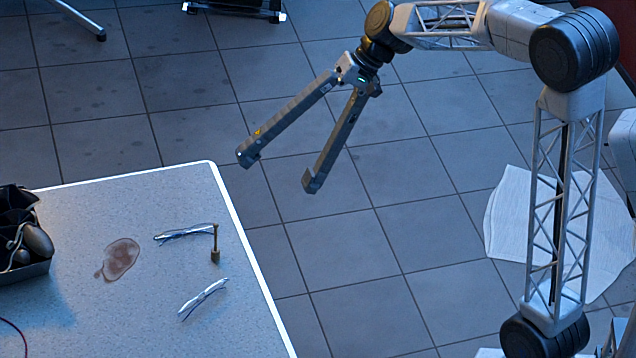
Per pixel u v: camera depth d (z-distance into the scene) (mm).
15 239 2360
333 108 4108
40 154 3635
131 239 2547
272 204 3708
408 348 3416
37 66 3918
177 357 2355
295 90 4132
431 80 4349
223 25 4303
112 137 3759
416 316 3511
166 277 2495
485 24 2125
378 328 3444
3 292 2371
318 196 3780
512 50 2104
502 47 2119
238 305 2485
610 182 4162
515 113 4322
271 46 4278
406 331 3460
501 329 2449
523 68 4534
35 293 2388
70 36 4065
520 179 4053
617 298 3756
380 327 3449
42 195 2580
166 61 4086
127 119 3834
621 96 4548
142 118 3853
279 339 2445
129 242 2540
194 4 4294
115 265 2486
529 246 2309
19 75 3867
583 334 2463
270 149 3886
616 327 2660
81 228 2538
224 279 2491
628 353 2194
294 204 3730
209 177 2736
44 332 2325
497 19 2097
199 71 4087
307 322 3400
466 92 4345
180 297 2465
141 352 2344
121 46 4088
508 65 4526
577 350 2480
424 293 3584
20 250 2340
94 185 2636
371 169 3928
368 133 4056
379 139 4046
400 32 2296
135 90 3943
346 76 2377
